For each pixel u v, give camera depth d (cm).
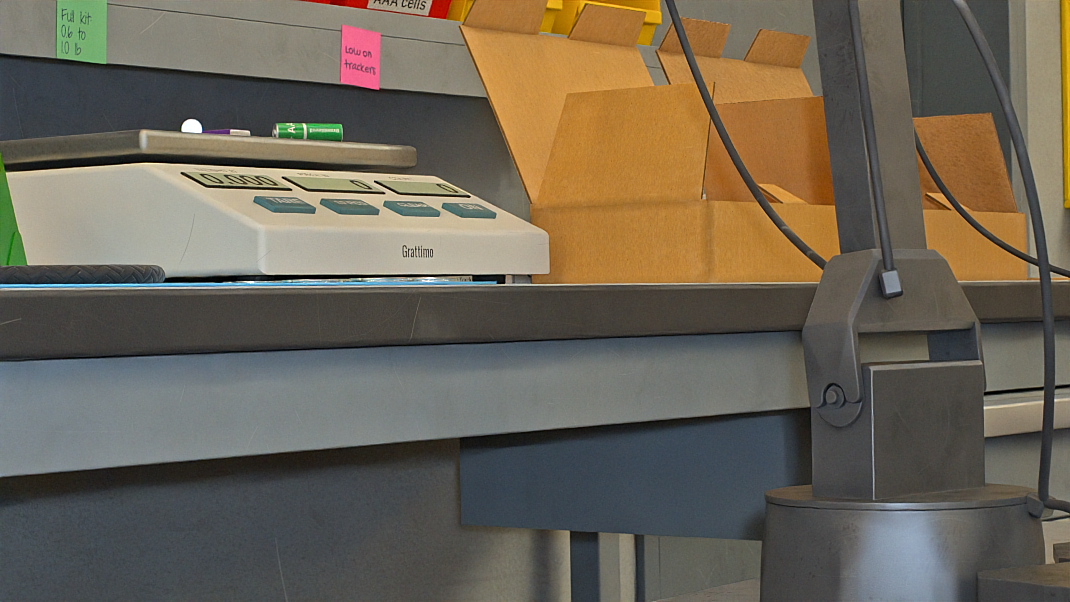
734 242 170.8
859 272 107.1
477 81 223.0
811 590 105.3
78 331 111.0
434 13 222.0
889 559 103.5
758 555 325.5
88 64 210.5
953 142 208.7
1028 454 194.8
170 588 218.2
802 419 187.5
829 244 181.2
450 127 249.8
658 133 173.1
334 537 235.7
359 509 238.6
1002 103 96.6
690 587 312.5
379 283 130.6
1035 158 359.0
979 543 103.8
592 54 194.3
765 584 107.9
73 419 114.9
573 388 146.6
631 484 197.4
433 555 247.5
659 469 195.7
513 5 185.3
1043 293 98.0
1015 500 105.3
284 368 126.5
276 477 229.3
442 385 136.7
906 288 108.3
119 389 117.3
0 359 107.8
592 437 199.8
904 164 110.5
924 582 103.2
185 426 120.8
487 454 206.6
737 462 191.2
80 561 209.8
